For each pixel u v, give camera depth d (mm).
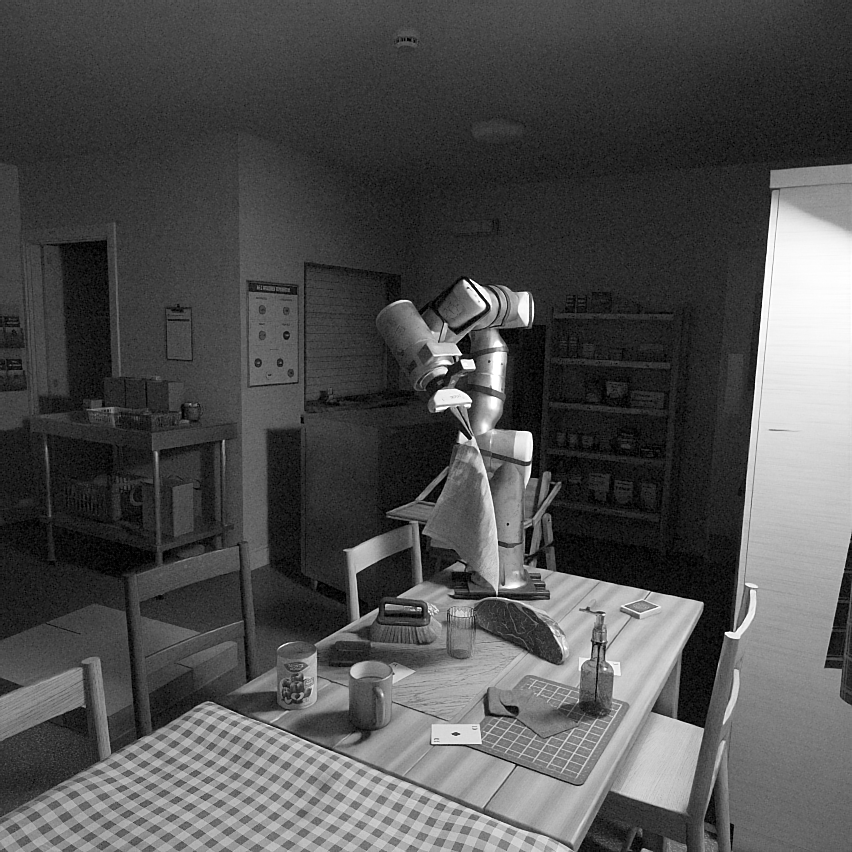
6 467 4993
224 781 1120
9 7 2379
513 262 5141
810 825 1907
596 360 4606
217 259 4005
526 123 3574
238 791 1097
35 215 4828
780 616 1888
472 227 5181
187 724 1249
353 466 3533
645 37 2497
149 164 4203
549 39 2534
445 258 5420
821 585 1830
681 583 4165
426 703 1367
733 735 1984
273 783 1115
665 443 4731
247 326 4001
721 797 1796
